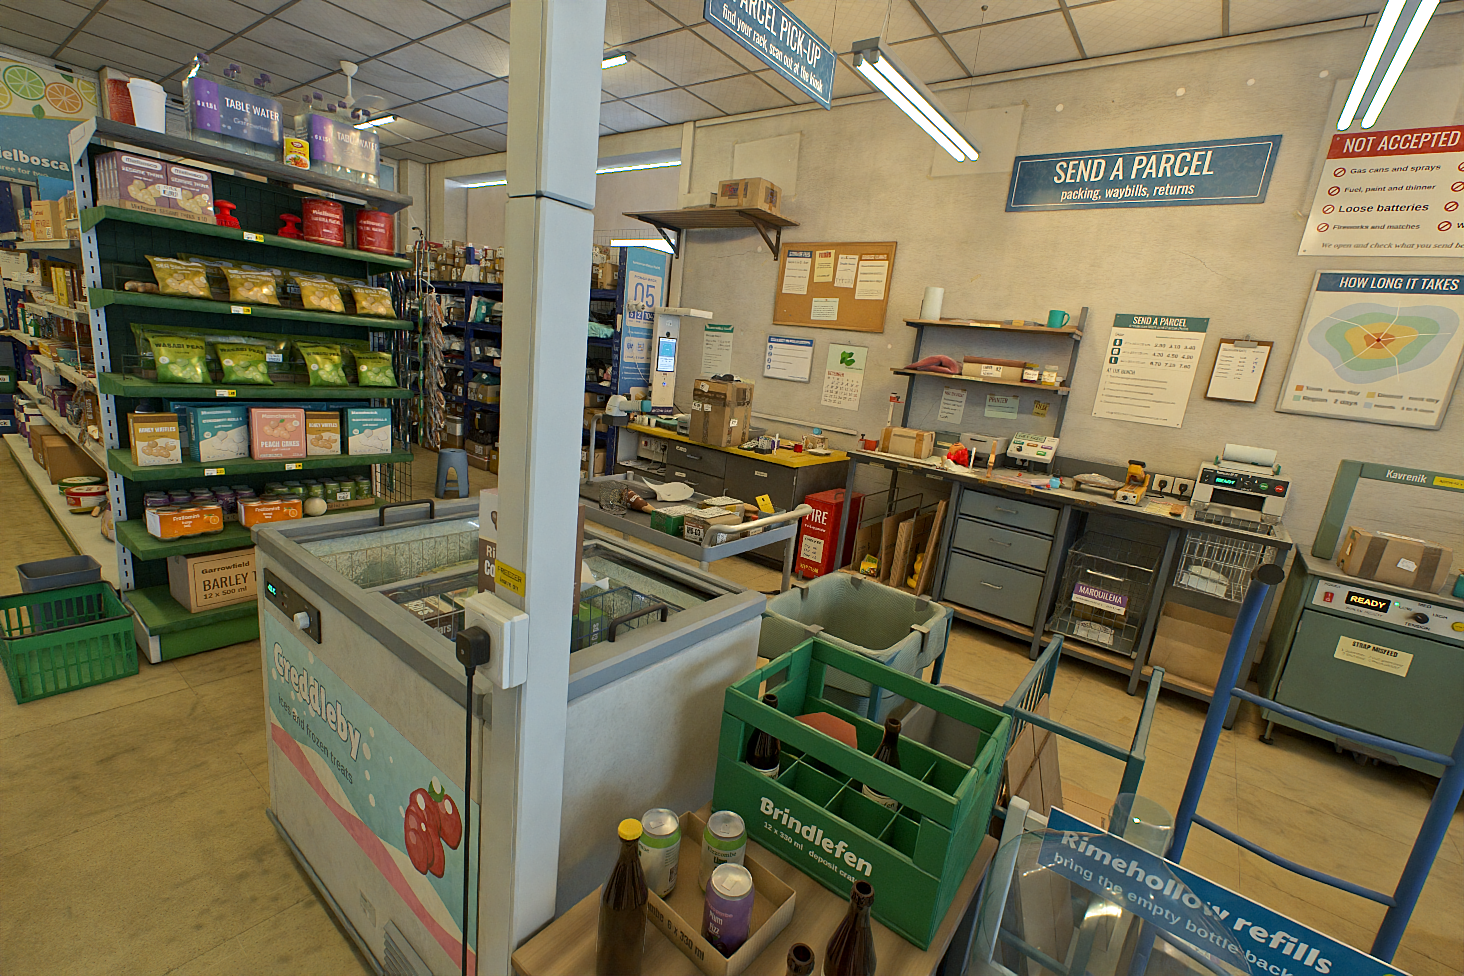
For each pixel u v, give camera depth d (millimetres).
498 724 808
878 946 907
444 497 4899
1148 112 3251
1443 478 2423
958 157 3209
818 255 4465
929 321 3755
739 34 2502
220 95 2204
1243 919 805
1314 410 2988
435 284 6166
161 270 2154
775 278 4716
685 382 5370
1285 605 2809
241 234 2218
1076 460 3596
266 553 1408
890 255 4150
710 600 1331
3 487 4022
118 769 1818
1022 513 3178
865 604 1816
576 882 1078
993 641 3377
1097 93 3374
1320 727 1026
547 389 697
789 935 908
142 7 4055
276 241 2301
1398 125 2730
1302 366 2996
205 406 2344
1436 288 2710
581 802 1042
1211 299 3180
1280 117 2953
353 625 1151
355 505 2943
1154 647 2928
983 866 1077
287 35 4234
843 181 4304
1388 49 1927
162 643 2324
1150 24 2997
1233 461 3048
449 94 5015
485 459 5867
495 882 860
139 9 4090
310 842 1442
